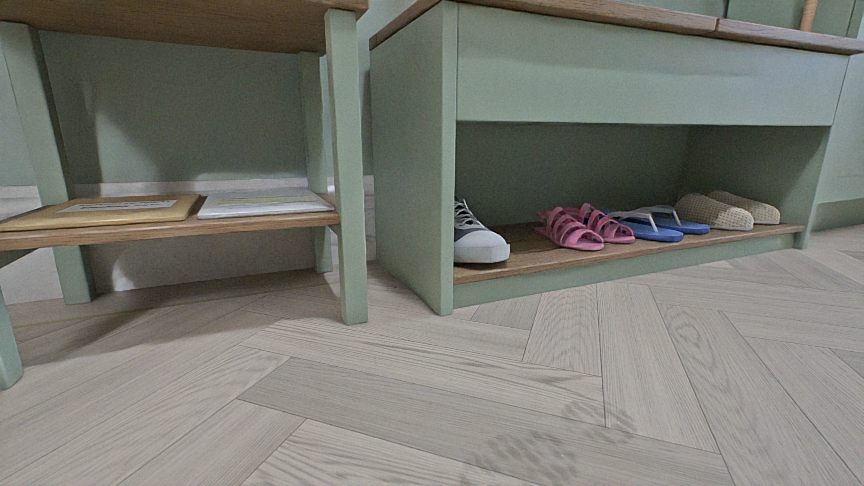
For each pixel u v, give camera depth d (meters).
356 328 0.586
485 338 0.556
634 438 0.371
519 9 0.566
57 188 0.634
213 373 0.475
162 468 0.339
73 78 0.665
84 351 0.527
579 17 0.605
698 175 1.212
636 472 0.334
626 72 0.665
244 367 0.486
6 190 0.657
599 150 1.102
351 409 0.410
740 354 0.518
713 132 1.164
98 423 0.394
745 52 0.769
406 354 0.514
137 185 0.723
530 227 0.982
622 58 0.655
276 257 0.835
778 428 0.387
